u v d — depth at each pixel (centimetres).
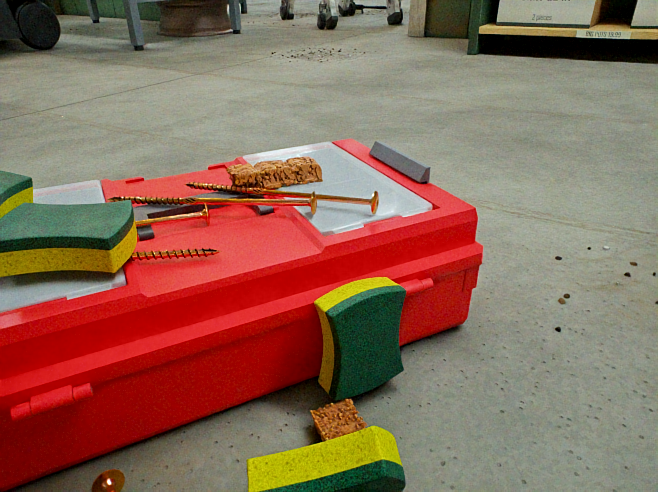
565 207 74.8
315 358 42.8
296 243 41.4
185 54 207.4
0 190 43.2
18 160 96.6
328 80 158.4
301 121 118.0
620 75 155.0
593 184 82.1
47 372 33.2
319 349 42.5
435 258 45.0
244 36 255.8
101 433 36.4
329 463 28.8
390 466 28.0
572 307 53.4
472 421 40.5
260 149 100.6
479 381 44.3
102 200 49.0
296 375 42.7
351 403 39.9
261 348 39.5
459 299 47.9
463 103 129.9
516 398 42.5
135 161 95.5
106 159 96.6
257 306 39.1
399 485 30.5
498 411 41.3
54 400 32.2
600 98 131.1
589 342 48.6
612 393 42.9
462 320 49.6
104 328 34.4
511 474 36.3
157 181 54.6
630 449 38.1
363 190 55.5
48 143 105.7
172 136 109.1
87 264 35.4
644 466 36.9
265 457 29.5
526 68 168.6
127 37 256.4
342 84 152.9
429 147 100.0
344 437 29.1
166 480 36.4
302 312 39.3
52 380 32.6
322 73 168.5
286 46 223.7
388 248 42.8
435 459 37.5
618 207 74.4
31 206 38.6
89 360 34.1
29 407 31.7
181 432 40.0
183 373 37.2
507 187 81.7
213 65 184.5
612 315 52.2
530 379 44.4
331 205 53.8
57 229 35.3
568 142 100.9
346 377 39.4
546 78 154.1
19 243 34.1
